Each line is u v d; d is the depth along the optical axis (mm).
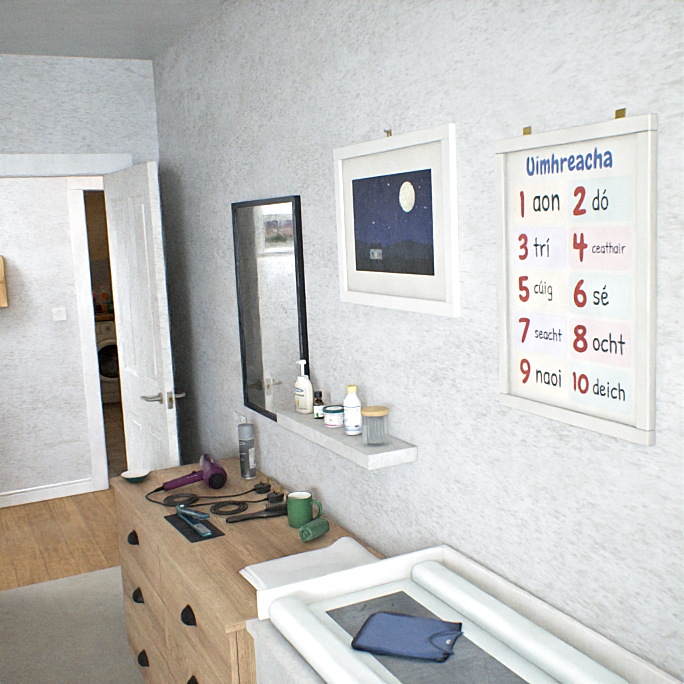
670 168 1365
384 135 2180
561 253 1602
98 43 3717
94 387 5613
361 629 1744
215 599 2164
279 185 2847
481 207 1835
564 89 1566
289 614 1764
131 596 3184
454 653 1641
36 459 5514
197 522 2689
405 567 2021
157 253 3451
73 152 4022
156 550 2693
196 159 3656
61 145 3995
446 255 1946
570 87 1551
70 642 3595
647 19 1375
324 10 2412
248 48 2972
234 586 2237
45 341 5460
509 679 1540
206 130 3490
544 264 1650
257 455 3339
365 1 2196
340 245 2436
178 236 4042
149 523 2749
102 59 4036
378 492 2423
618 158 1447
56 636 3655
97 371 5611
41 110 3939
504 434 1846
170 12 3245
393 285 2202
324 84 2462
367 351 2393
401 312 2196
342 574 1944
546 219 1631
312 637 1661
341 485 2648
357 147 2280
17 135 3904
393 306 2194
